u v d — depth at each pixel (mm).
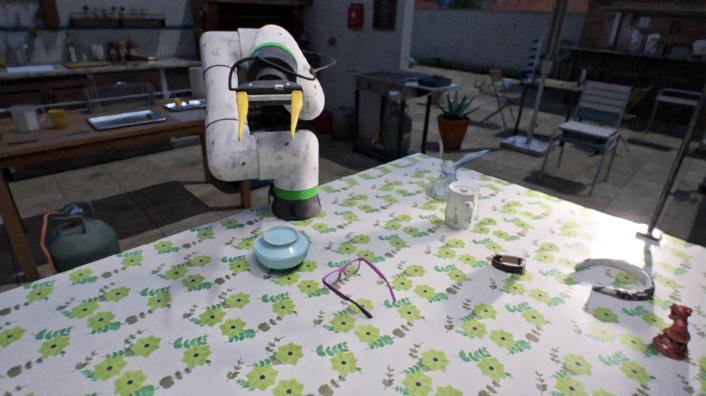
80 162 3502
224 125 1020
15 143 1839
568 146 4775
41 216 2680
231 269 895
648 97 6488
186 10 4249
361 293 836
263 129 4758
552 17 3989
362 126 4706
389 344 707
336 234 1058
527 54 10637
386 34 4066
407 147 3948
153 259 917
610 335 744
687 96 6101
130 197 3011
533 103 7309
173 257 928
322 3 4633
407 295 835
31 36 3344
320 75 5017
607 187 3590
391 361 672
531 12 10262
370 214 1173
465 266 943
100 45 3679
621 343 725
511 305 817
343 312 780
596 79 6435
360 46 4378
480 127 5450
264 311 773
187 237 1013
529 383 638
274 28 819
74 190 3084
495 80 5333
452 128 4298
